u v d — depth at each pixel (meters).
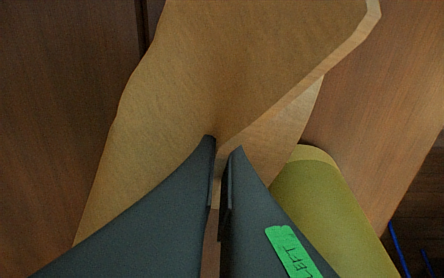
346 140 0.229
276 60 0.074
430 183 1.379
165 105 0.121
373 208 0.274
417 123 0.223
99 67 0.189
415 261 1.733
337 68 0.196
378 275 0.137
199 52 0.108
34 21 0.172
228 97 0.098
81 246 0.063
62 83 0.194
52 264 0.059
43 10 0.169
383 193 0.263
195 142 0.121
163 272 0.062
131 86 0.124
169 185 0.084
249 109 0.083
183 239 0.070
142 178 0.125
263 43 0.078
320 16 0.062
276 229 0.077
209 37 0.101
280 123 0.136
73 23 0.173
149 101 0.122
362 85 0.203
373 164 0.244
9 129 0.211
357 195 0.263
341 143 0.230
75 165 0.232
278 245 0.073
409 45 0.189
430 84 0.205
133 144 0.124
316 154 0.213
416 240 1.620
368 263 0.141
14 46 0.179
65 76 0.191
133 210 0.074
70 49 0.182
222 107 0.104
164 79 0.119
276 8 0.073
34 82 0.193
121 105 0.126
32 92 0.196
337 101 0.210
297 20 0.068
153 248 0.066
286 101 0.073
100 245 0.064
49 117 0.207
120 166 0.126
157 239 0.068
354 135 0.227
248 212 0.081
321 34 0.062
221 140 0.098
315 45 0.063
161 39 0.117
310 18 0.064
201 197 0.083
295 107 0.132
